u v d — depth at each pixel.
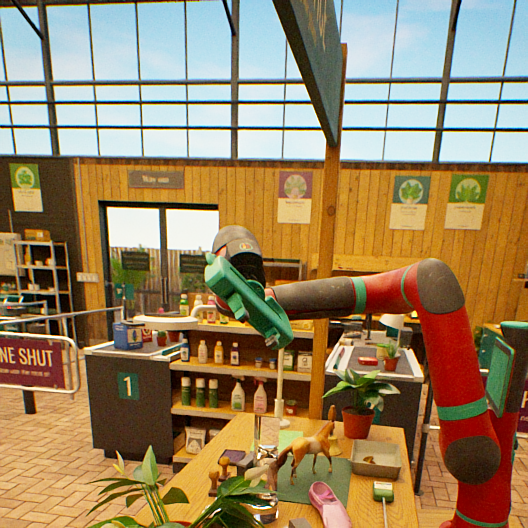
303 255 7.224
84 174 7.414
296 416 3.267
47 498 3.046
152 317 1.296
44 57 7.002
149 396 3.437
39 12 6.831
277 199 7.045
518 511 3.192
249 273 0.850
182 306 3.148
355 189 6.827
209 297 3.119
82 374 6.362
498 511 1.229
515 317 6.976
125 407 3.498
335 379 3.164
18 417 4.539
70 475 3.386
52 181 7.531
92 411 3.556
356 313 1.110
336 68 1.378
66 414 4.707
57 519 2.809
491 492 1.221
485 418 1.008
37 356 3.580
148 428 3.519
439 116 6.386
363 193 6.825
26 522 2.759
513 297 6.904
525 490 3.519
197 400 3.342
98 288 7.945
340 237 7.057
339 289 1.060
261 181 7.007
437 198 6.700
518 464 4.013
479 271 6.876
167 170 7.187
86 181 7.442
